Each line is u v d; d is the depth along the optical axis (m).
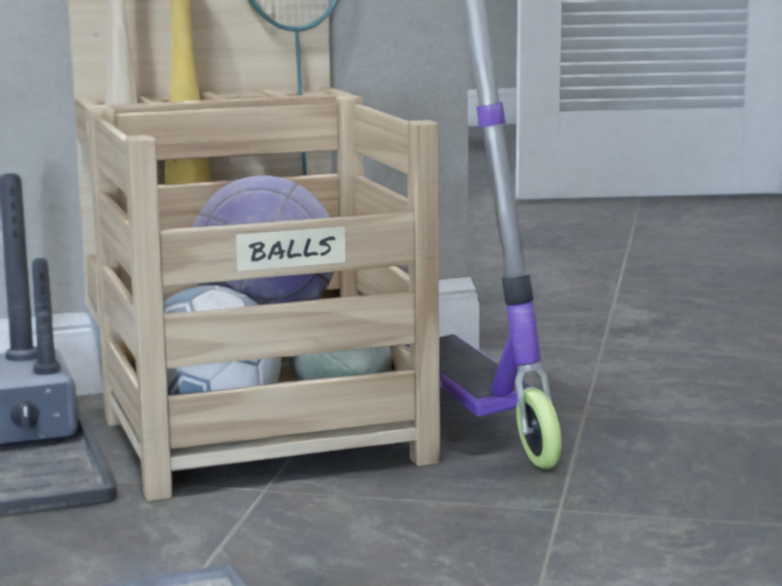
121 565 1.886
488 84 2.114
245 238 2.060
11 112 2.451
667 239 3.784
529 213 4.141
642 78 4.249
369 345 2.155
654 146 4.288
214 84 2.528
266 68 2.551
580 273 3.428
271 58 2.550
